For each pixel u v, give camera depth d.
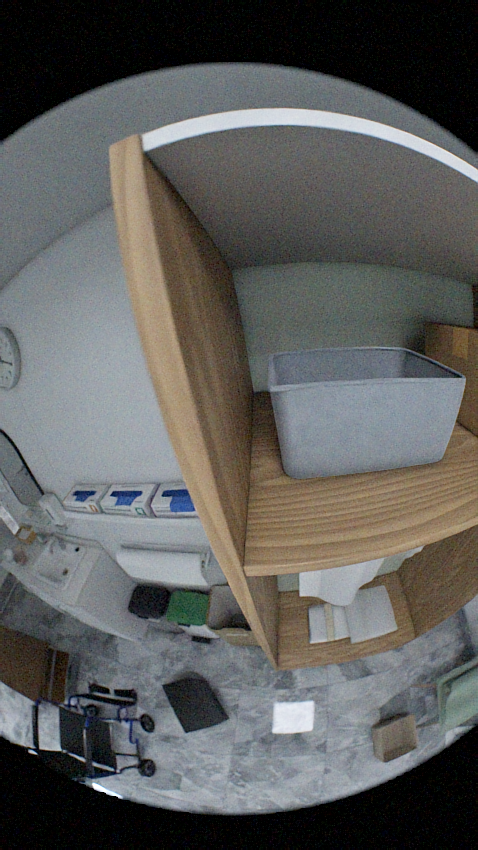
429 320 0.487
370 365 0.413
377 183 0.087
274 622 0.730
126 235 0.085
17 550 1.201
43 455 0.938
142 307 0.108
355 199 0.130
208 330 0.192
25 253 0.401
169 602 1.281
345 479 0.307
